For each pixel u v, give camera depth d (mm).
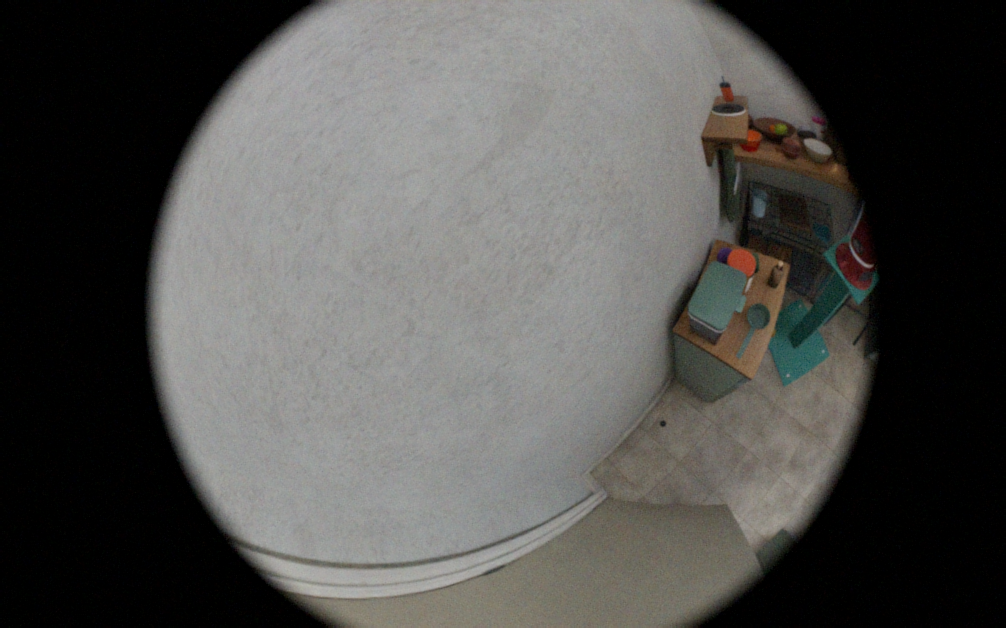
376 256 144
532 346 270
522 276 218
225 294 68
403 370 197
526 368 284
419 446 256
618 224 254
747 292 363
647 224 286
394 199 133
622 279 307
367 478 237
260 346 105
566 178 191
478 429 298
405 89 91
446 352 213
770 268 311
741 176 644
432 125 117
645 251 311
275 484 135
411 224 148
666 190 280
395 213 138
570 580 233
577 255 242
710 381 554
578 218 220
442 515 393
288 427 140
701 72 185
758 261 336
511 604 148
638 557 279
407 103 98
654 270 352
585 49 114
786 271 262
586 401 440
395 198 133
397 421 219
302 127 64
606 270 279
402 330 180
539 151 166
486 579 233
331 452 185
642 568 218
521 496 638
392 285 160
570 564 308
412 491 309
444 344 208
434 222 156
